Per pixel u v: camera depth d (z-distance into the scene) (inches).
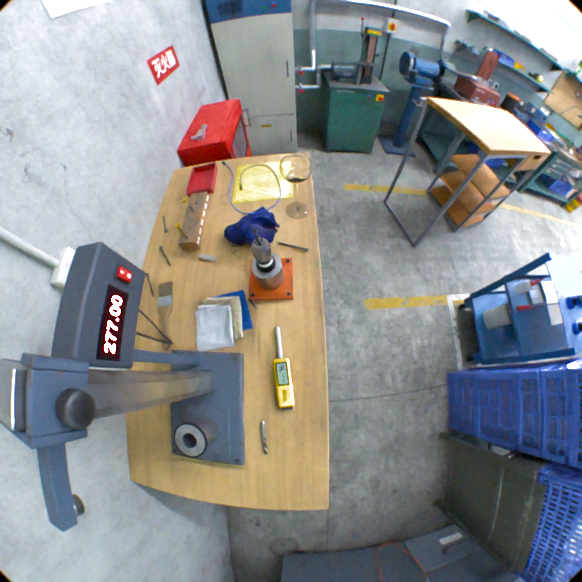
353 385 49.87
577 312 19.93
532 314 31.54
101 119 14.18
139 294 10.52
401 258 60.47
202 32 28.71
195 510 26.91
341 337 54.03
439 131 74.01
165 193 29.38
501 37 24.29
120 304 8.88
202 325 21.71
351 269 60.00
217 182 29.13
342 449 44.54
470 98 41.96
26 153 7.53
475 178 48.30
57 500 2.88
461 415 39.74
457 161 50.79
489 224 64.02
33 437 2.85
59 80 7.53
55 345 6.02
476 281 56.71
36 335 10.09
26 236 9.18
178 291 23.62
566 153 39.27
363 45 39.99
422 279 57.96
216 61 40.35
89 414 4.34
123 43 12.11
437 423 44.34
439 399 46.51
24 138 6.89
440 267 58.93
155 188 26.91
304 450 17.60
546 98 35.03
